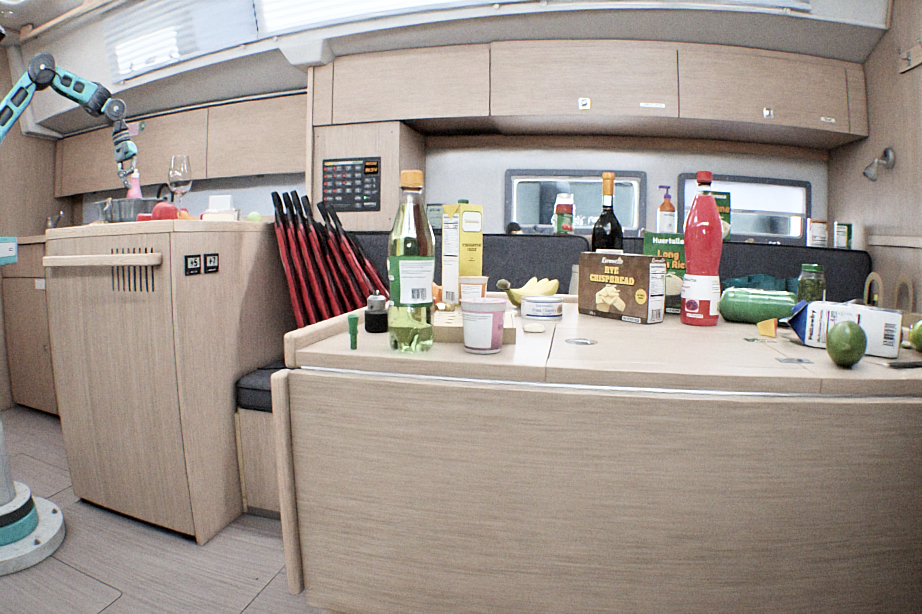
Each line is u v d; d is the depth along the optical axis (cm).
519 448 68.4
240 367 174.4
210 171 253.0
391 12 185.6
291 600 130.4
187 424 147.1
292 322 208.9
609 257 109.5
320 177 219.2
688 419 63.4
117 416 152.7
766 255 179.6
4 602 102.9
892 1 136.9
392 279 75.0
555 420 67.0
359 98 209.7
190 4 199.7
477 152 243.7
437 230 222.4
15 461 186.8
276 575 141.0
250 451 171.1
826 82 169.6
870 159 168.7
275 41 202.5
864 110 167.1
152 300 143.7
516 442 68.4
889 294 158.1
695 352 77.2
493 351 75.9
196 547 150.2
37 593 110.2
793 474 61.1
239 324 173.2
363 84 208.7
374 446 72.8
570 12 176.4
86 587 119.3
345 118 212.0
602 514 67.1
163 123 256.4
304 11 193.2
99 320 149.8
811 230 186.2
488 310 74.3
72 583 119.2
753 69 176.0
